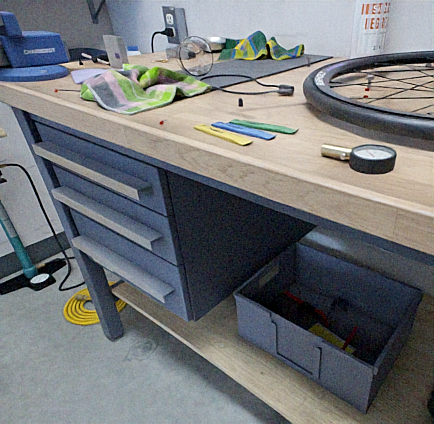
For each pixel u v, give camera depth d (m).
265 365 1.009
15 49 0.823
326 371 0.910
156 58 1.127
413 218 0.359
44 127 0.919
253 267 1.084
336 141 0.518
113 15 1.677
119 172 0.788
